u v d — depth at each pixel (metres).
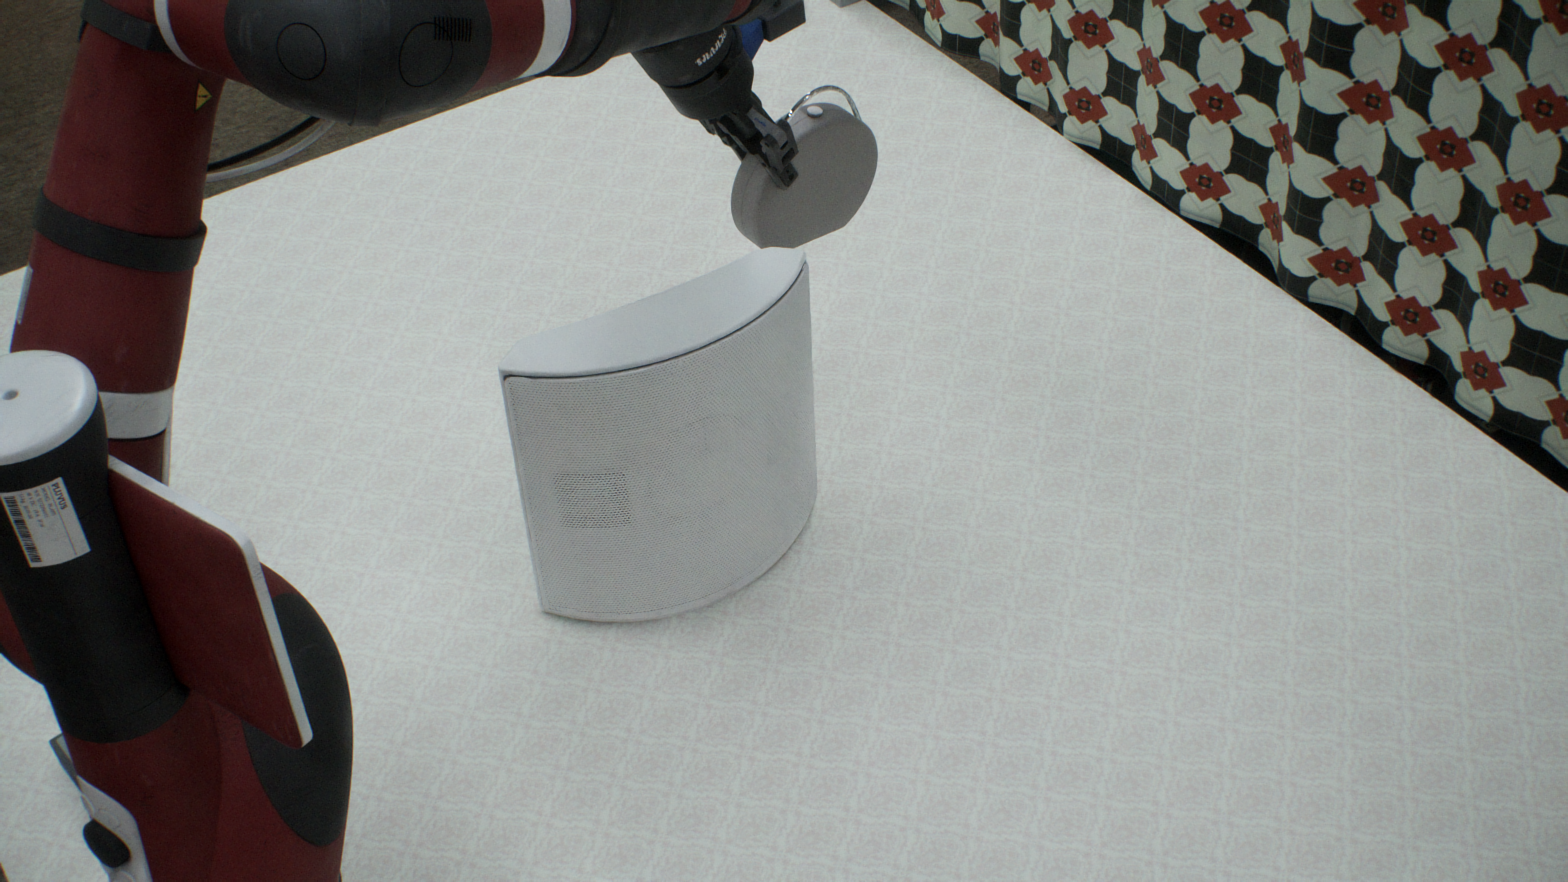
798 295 1.567
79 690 1.041
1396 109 1.765
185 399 1.906
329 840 1.182
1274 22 1.865
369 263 2.062
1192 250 2.027
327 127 1.218
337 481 1.808
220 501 1.793
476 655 1.640
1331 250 1.910
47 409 0.944
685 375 1.498
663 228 2.089
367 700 1.606
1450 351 1.839
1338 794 1.499
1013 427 1.830
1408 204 1.790
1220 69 1.944
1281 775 1.515
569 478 1.544
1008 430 1.827
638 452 1.531
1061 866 1.460
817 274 2.018
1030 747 1.546
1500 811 1.480
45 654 1.026
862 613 1.660
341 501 1.788
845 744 1.555
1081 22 2.089
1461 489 1.746
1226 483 1.763
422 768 1.551
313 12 1.064
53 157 1.185
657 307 1.524
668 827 1.500
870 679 1.605
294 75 1.080
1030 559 1.701
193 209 1.222
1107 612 1.651
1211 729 1.552
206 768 1.122
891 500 1.762
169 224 1.203
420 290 2.023
